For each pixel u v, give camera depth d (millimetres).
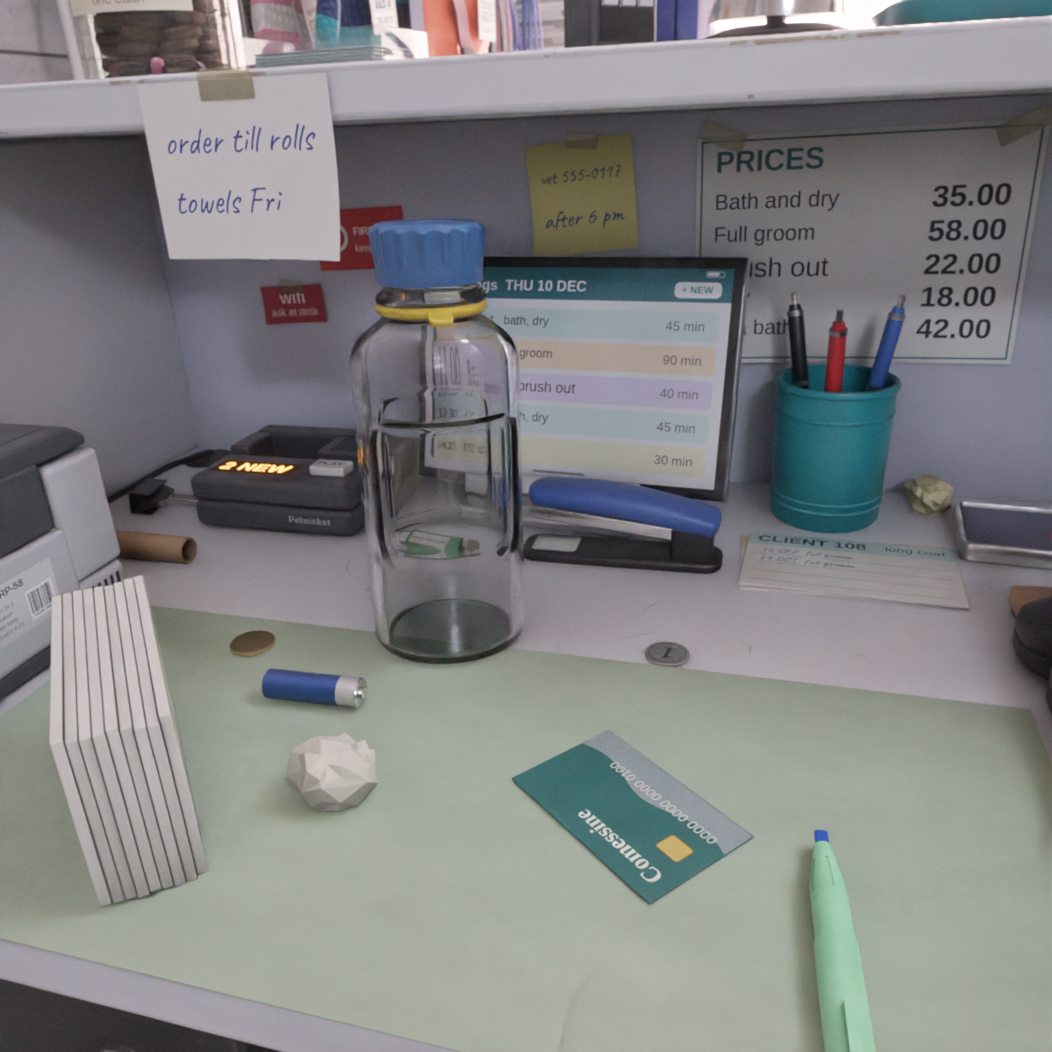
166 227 479
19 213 609
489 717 425
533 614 517
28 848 358
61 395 657
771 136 588
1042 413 612
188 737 420
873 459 580
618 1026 278
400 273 406
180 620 523
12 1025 361
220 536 635
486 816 364
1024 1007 278
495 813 366
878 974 291
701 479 604
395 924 317
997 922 307
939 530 598
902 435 644
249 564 592
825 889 307
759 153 594
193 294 755
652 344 609
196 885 337
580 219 643
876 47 362
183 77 445
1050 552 535
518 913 319
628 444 618
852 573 540
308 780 363
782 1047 269
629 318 613
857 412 562
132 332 722
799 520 604
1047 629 426
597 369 622
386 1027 280
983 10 404
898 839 344
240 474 633
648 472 615
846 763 385
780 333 636
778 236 612
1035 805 358
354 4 820
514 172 644
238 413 791
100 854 319
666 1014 281
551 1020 280
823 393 561
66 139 644
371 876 337
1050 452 621
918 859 335
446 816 365
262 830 362
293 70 429
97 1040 347
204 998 302
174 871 333
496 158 643
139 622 371
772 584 532
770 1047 269
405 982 295
